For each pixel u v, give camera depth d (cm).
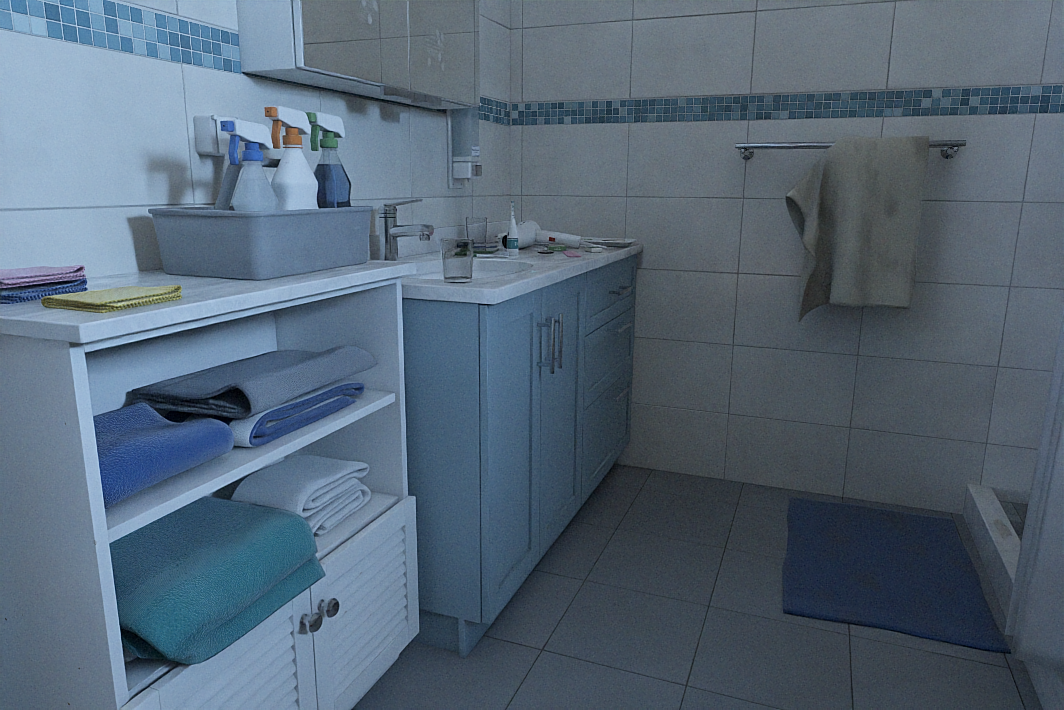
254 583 113.5
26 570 95.4
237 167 124.5
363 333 153.3
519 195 278.2
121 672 94.4
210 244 120.0
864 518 239.2
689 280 261.1
